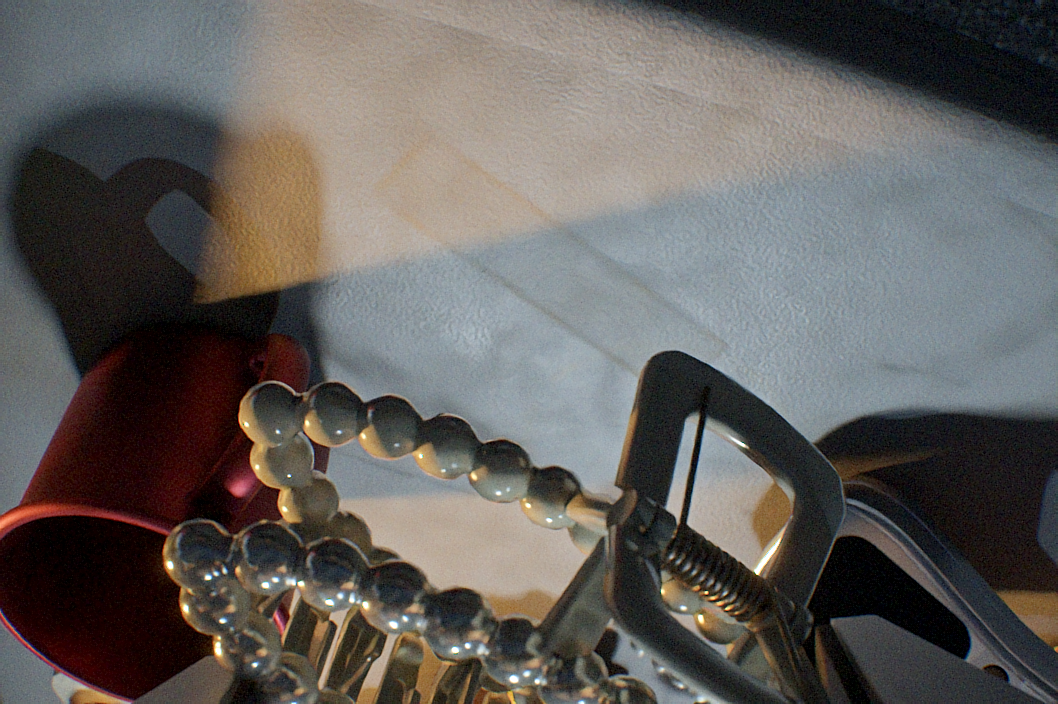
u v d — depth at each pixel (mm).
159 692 140
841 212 319
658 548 136
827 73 295
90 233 346
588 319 350
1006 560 398
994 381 350
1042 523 385
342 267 346
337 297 353
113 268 354
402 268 344
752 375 357
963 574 356
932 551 354
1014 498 379
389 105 312
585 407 371
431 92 308
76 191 337
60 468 320
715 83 299
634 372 360
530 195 325
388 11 295
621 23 292
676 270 336
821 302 338
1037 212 312
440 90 308
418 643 173
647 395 147
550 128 312
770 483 384
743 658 141
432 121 314
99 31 304
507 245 336
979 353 344
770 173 314
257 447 156
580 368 361
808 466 156
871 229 321
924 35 316
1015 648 345
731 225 325
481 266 341
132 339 358
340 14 296
